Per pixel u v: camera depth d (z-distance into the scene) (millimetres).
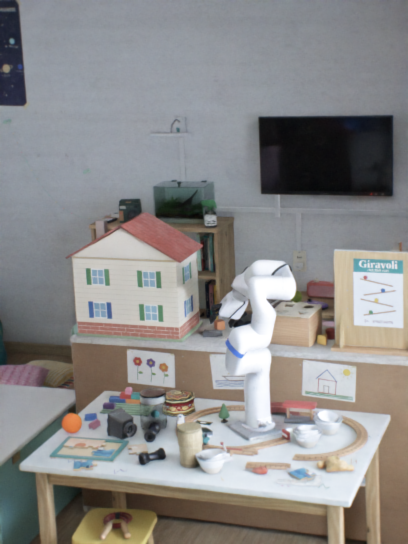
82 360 4769
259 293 4031
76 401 4831
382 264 4316
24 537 4612
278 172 6131
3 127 6760
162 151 6459
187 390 4639
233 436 4216
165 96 6369
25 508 4607
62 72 6542
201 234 6315
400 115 5960
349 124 5936
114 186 6616
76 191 6707
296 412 4372
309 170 6071
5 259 6989
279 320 4509
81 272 4693
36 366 6273
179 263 4578
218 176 6384
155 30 6290
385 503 4471
